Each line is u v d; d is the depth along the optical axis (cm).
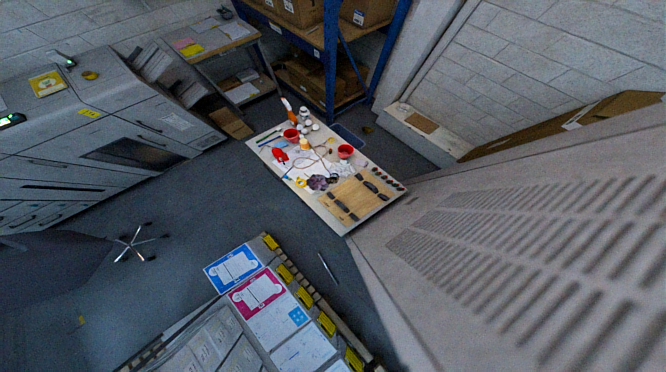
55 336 134.3
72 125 101.0
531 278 17.9
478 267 22.9
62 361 128.8
